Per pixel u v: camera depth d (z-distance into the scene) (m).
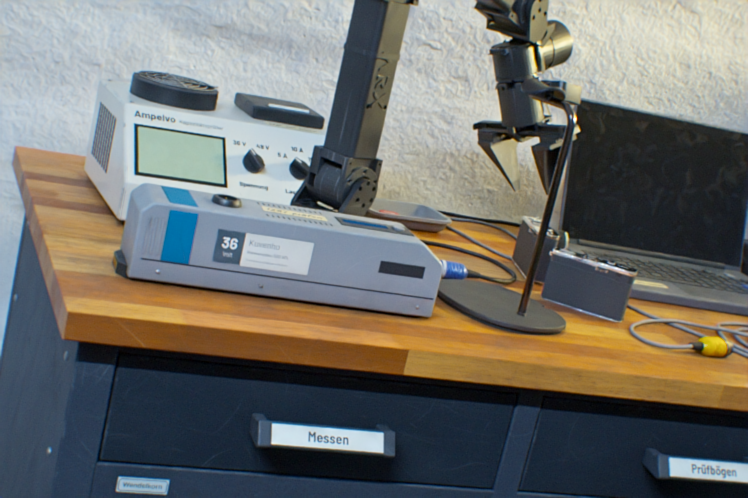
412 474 1.446
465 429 1.451
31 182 1.683
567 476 1.514
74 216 1.571
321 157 1.566
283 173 1.659
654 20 2.143
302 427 1.352
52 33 1.895
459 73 2.097
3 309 2.026
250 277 1.407
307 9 1.978
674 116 2.242
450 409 1.438
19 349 1.693
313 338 1.331
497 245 1.962
